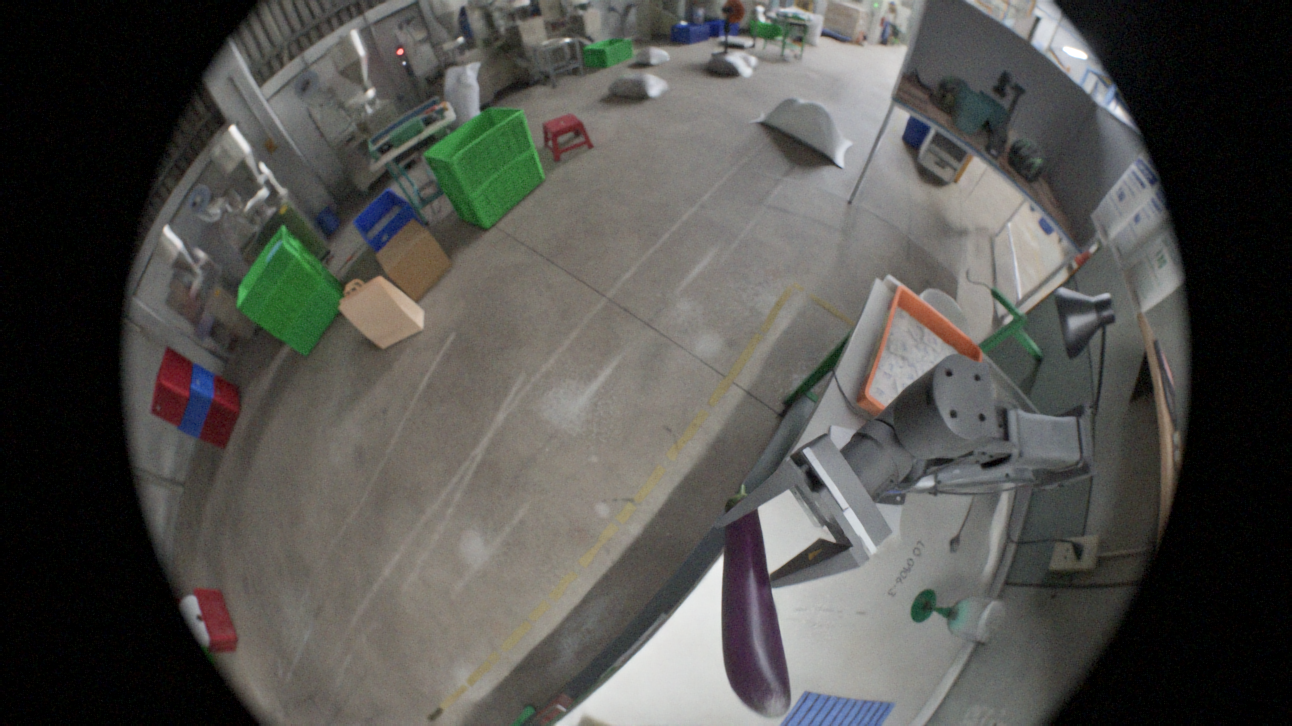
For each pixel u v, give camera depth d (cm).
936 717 23.5
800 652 40.8
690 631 44.4
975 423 14.6
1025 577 30.4
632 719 36.5
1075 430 15.6
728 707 37.0
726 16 286.4
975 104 89.0
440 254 173.7
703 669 41.0
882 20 490.8
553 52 313.4
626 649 90.7
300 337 155.0
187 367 87.6
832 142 213.5
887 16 497.7
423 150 159.7
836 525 20.0
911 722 27.1
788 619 43.9
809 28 395.5
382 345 162.4
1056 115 70.2
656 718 36.5
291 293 134.9
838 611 43.4
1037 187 96.8
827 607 44.0
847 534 18.9
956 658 32.1
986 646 27.7
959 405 15.4
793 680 38.3
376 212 195.6
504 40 241.3
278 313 130.3
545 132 224.6
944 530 46.5
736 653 16.3
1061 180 92.4
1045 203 89.4
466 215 196.5
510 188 194.4
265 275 109.4
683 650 42.9
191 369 93.2
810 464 22.2
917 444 18.6
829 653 39.8
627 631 93.9
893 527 47.7
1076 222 79.4
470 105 255.0
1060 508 30.5
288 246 118.7
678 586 100.8
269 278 113.3
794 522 51.3
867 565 46.4
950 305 90.0
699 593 47.3
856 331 65.8
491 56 261.0
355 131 178.8
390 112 192.1
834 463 21.5
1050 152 97.0
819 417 58.7
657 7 332.4
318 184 202.1
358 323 140.7
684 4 348.3
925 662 34.3
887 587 43.8
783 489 22.5
